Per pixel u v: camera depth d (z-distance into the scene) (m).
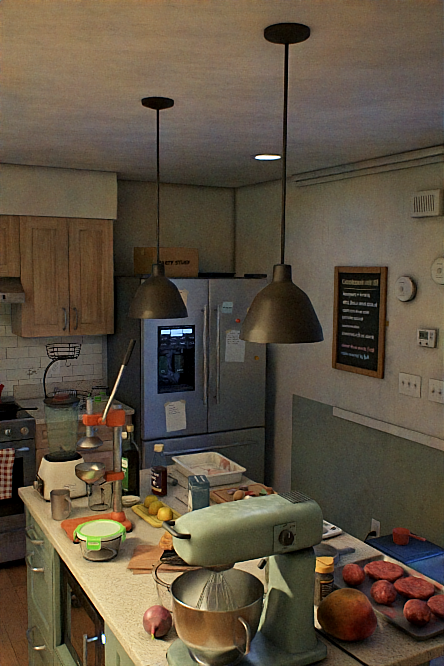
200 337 4.339
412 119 2.743
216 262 5.183
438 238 3.403
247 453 4.601
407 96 2.375
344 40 1.793
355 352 3.999
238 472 2.817
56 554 2.364
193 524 1.454
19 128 2.996
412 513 3.649
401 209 3.624
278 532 1.496
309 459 4.477
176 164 4.014
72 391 4.501
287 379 4.669
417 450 3.595
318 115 2.682
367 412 3.940
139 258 4.561
